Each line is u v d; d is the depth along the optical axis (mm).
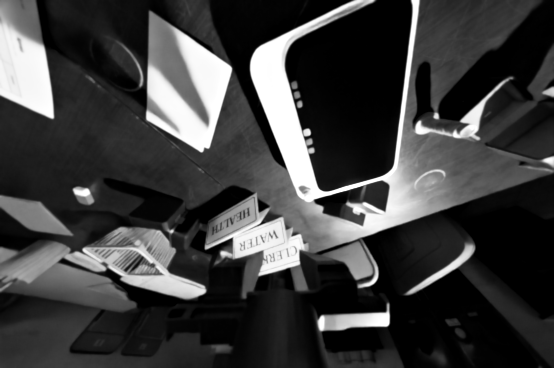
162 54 191
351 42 145
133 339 1868
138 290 728
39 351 1410
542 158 180
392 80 165
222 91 220
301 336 71
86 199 338
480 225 1394
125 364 1760
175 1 167
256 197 336
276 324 74
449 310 1311
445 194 351
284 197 353
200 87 205
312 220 407
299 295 97
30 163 292
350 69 157
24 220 391
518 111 210
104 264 557
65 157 285
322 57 150
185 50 185
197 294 718
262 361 59
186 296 735
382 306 108
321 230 435
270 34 184
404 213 392
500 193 1337
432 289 1454
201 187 333
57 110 235
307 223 415
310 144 206
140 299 813
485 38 188
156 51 189
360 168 233
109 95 223
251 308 90
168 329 99
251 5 170
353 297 109
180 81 205
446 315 1306
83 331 1617
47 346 1449
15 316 1395
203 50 182
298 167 232
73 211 378
